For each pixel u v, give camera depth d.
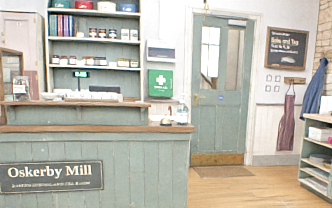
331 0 4.157
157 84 3.969
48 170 1.910
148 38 3.922
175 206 2.221
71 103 1.784
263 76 4.473
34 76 3.209
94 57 3.651
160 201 2.179
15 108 1.781
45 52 3.550
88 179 1.992
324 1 4.309
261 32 4.278
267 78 4.488
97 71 3.778
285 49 4.446
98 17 3.623
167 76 3.977
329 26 4.243
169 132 2.055
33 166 1.879
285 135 4.693
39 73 3.282
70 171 1.948
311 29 4.487
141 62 3.669
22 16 3.025
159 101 4.088
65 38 3.385
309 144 3.794
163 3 3.834
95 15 3.590
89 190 2.012
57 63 3.467
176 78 4.144
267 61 4.419
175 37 4.007
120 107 1.945
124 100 3.724
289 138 4.714
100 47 3.717
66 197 1.995
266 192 3.623
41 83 3.374
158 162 2.104
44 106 1.824
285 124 4.660
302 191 3.722
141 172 2.087
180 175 2.169
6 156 1.831
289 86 4.541
